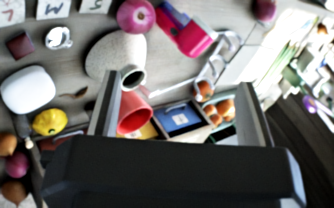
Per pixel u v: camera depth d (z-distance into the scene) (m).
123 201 0.101
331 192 2.215
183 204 0.099
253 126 0.136
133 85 0.631
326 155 2.242
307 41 1.206
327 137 2.211
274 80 1.373
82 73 0.659
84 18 0.535
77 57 0.611
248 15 0.787
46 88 0.591
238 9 0.740
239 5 0.727
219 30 0.781
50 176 0.115
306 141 2.443
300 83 1.194
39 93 0.592
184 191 0.100
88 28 0.561
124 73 0.581
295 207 0.103
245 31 0.852
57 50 0.567
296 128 2.526
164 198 0.101
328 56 4.634
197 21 0.522
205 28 0.518
